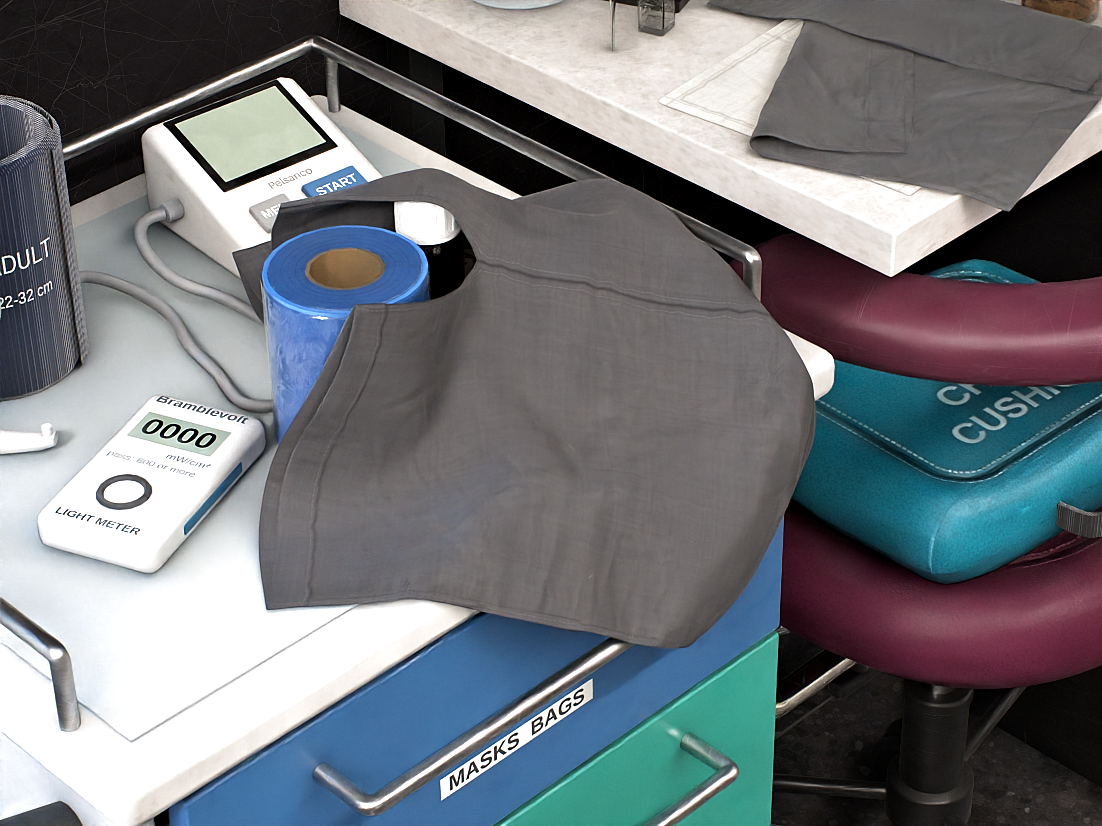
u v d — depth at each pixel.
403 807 1.364
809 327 1.648
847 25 1.723
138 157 1.754
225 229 1.519
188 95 1.630
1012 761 2.492
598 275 1.412
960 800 2.102
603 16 1.757
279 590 1.307
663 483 1.392
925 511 1.787
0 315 1.363
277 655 1.275
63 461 1.400
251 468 1.393
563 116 1.703
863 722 2.538
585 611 1.351
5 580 1.321
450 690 1.352
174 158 1.541
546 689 1.343
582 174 1.547
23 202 1.386
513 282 1.400
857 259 1.563
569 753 1.454
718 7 1.766
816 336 1.649
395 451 1.360
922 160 1.594
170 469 1.355
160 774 1.214
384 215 1.420
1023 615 1.805
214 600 1.306
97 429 1.423
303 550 1.332
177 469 1.355
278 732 1.259
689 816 1.574
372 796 1.281
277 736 1.260
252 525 1.354
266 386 1.453
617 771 1.496
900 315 1.627
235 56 1.779
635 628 1.376
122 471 1.354
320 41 1.683
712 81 1.682
